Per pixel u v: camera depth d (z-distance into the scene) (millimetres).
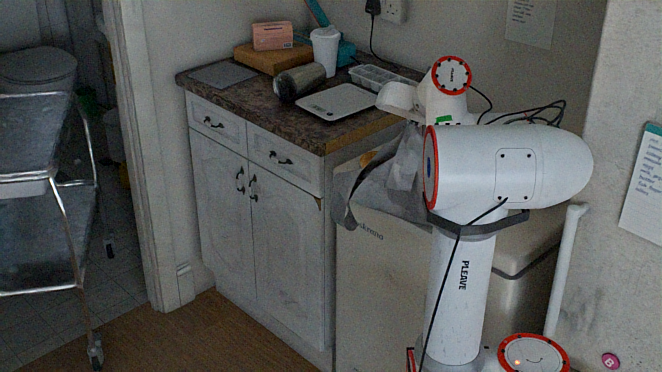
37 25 3941
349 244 2017
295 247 2216
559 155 949
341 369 2277
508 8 2058
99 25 3088
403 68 2399
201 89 2262
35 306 2750
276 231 2264
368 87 2251
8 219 2581
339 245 2053
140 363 2493
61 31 4249
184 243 2667
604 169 1308
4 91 3693
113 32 2188
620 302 1383
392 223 1852
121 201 3400
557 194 963
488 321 1721
